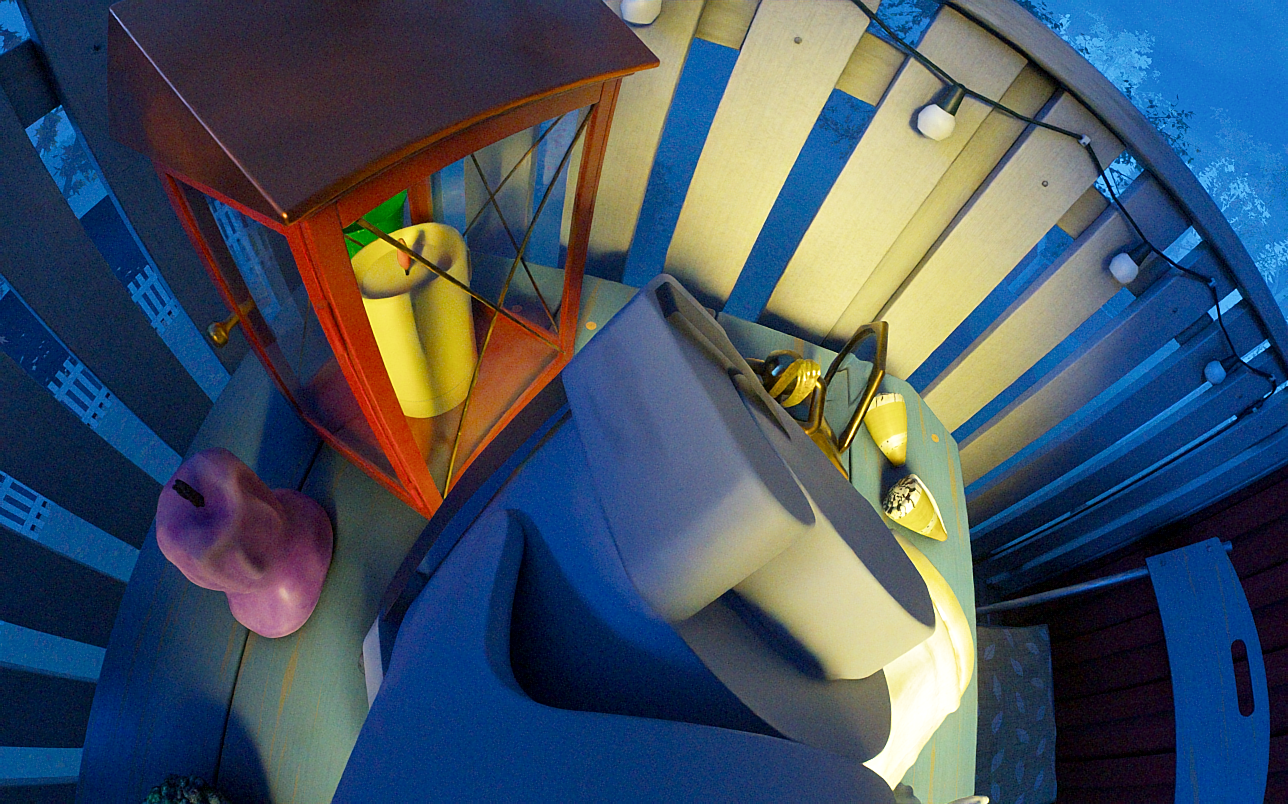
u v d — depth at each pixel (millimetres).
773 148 396
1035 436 719
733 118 370
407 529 264
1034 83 279
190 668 162
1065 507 892
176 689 151
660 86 342
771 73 322
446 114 87
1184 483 776
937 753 325
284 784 167
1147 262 386
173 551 116
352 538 247
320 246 84
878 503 404
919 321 571
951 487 446
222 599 190
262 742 171
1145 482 755
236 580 151
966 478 866
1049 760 620
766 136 385
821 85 326
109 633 238
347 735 199
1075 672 1030
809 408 249
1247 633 404
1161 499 812
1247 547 639
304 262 88
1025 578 1256
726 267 546
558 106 136
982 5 210
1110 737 847
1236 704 383
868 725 56
